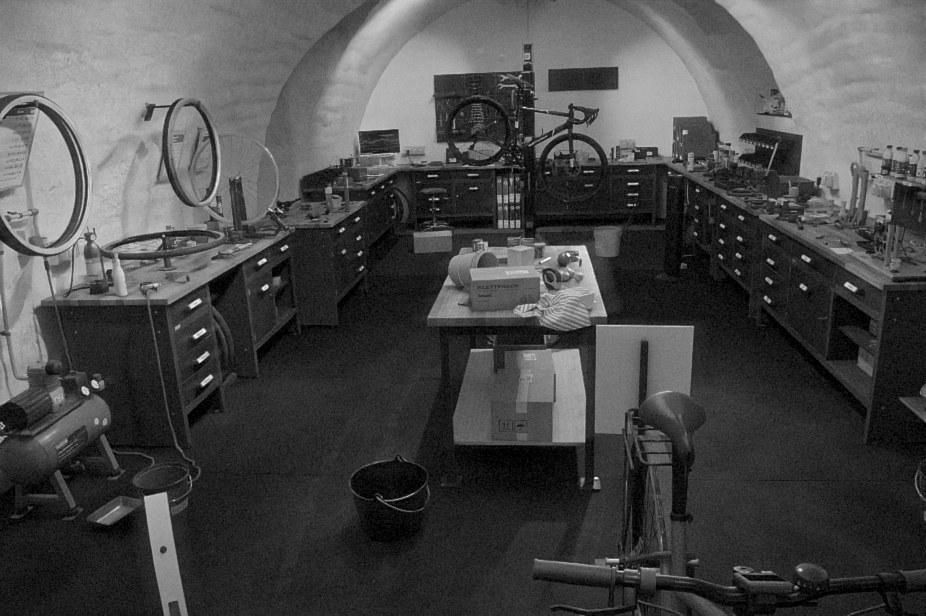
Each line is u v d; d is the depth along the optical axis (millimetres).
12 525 3162
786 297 4748
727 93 8107
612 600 2163
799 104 5985
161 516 1232
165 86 4314
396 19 8023
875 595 2516
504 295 3145
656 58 9468
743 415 3959
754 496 3174
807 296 4371
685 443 1616
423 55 9746
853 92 4814
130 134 4192
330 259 5647
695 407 1779
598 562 2758
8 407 3031
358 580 2730
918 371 3438
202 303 4011
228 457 3723
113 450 3797
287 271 5536
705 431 3796
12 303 3494
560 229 9478
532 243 4292
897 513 2991
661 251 7970
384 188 8791
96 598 2669
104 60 3584
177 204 5100
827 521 2964
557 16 9438
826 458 3464
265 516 3178
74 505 3231
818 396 4154
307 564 2835
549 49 9567
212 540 3013
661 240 8540
